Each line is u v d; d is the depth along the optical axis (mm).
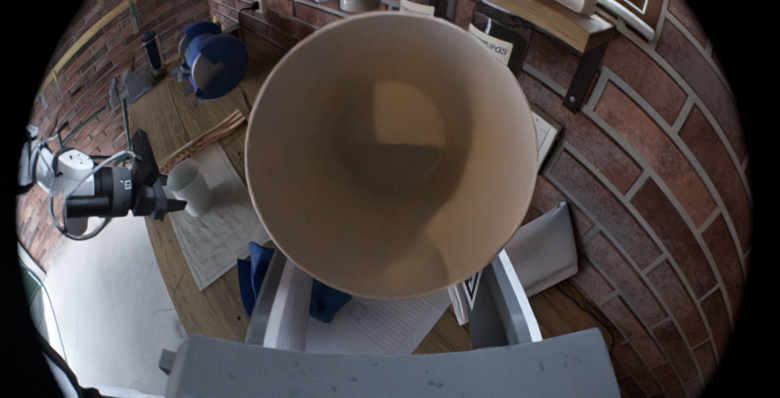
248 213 579
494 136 105
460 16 400
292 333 81
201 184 522
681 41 137
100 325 1091
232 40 631
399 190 180
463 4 379
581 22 160
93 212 282
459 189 134
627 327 429
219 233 551
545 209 501
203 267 510
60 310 1009
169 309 1258
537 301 508
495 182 105
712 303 210
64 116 884
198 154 661
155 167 375
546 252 447
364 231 129
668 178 260
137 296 1259
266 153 90
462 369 51
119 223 1495
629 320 420
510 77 72
